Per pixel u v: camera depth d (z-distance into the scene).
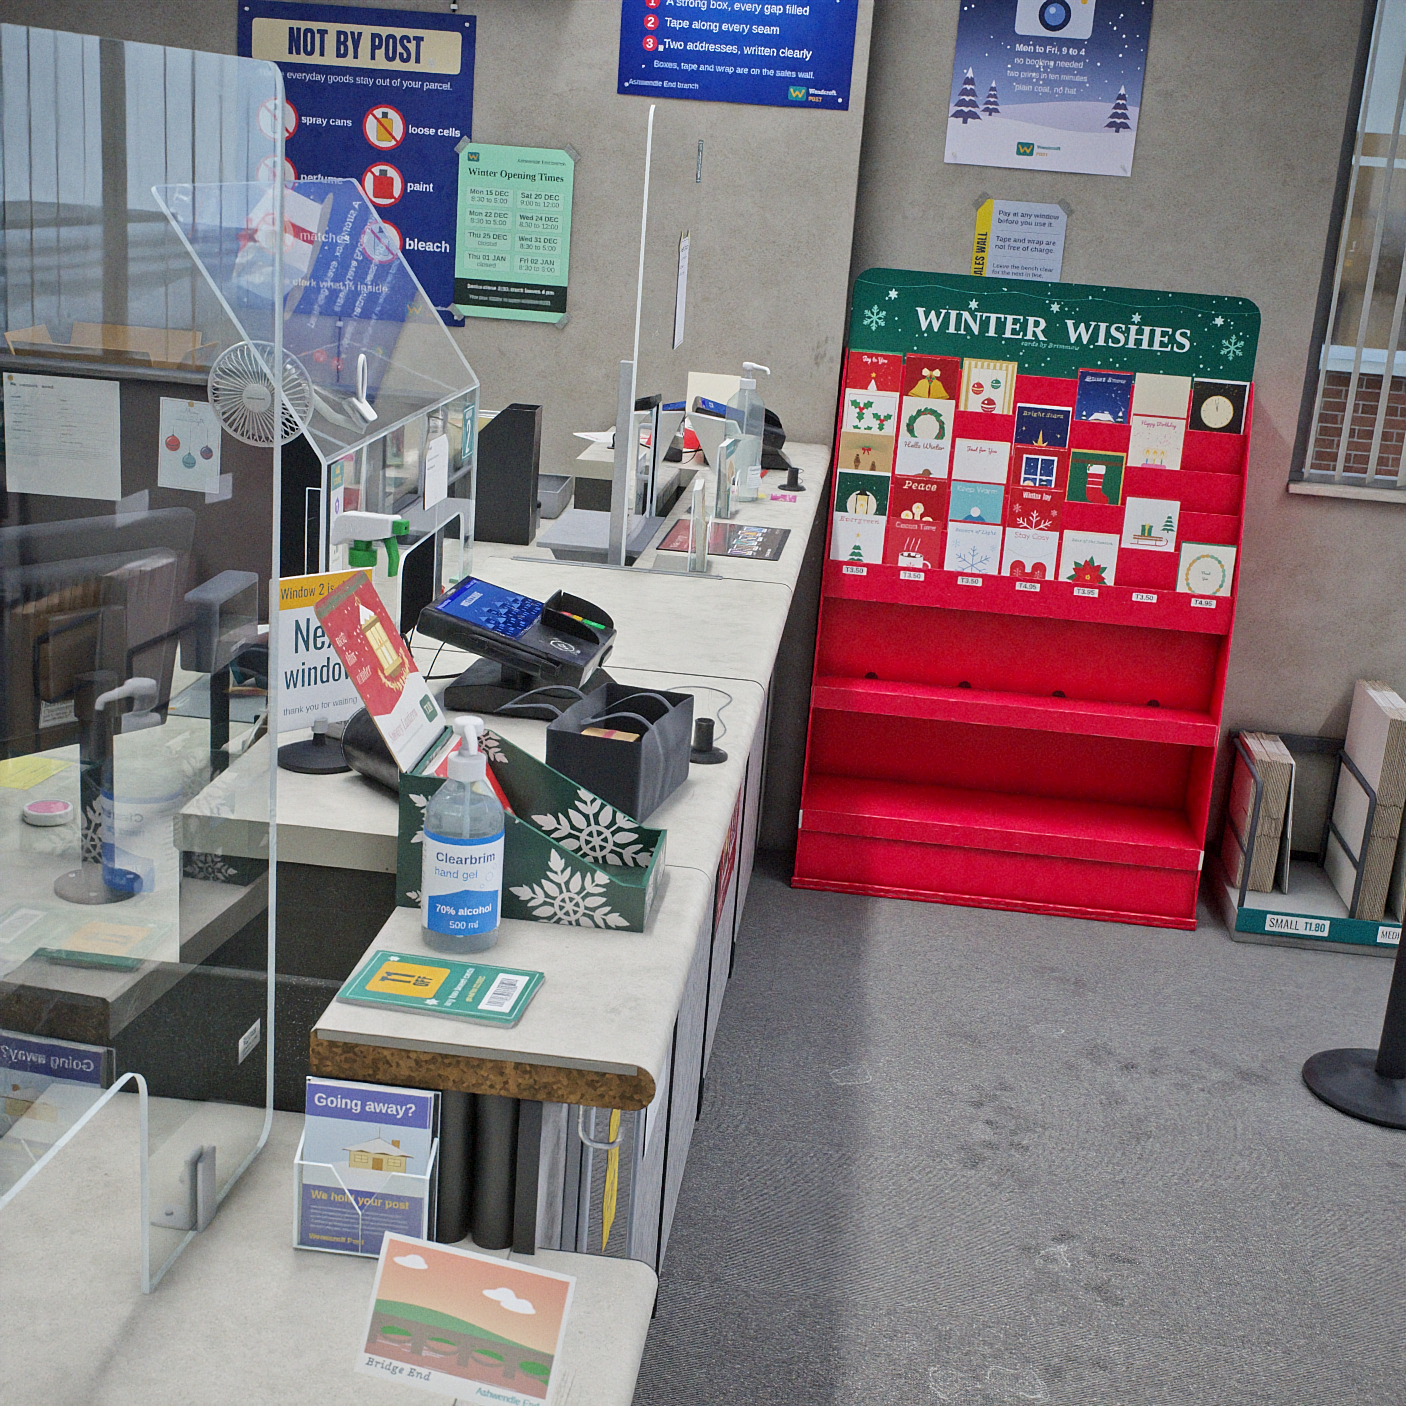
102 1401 1.362
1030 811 4.954
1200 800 4.825
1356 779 4.838
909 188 4.763
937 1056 4.007
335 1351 1.437
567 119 4.668
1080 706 4.797
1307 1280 3.287
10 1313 1.452
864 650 4.888
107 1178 1.644
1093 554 4.690
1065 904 4.823
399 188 4.751
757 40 4.571
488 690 2.379
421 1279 1.419
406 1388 1.401
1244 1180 3.601
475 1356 1.398
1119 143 4.682
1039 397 4.765
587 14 4.597
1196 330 4.687
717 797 2.154
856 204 4.787
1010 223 4.759
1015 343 4.741
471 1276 1.411
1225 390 4.710
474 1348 1.399
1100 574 4.696
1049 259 4.772
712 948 3.427
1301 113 4.622
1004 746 5.063
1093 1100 3.868
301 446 3.188
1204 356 4.702
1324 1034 4.252
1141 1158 3.653
